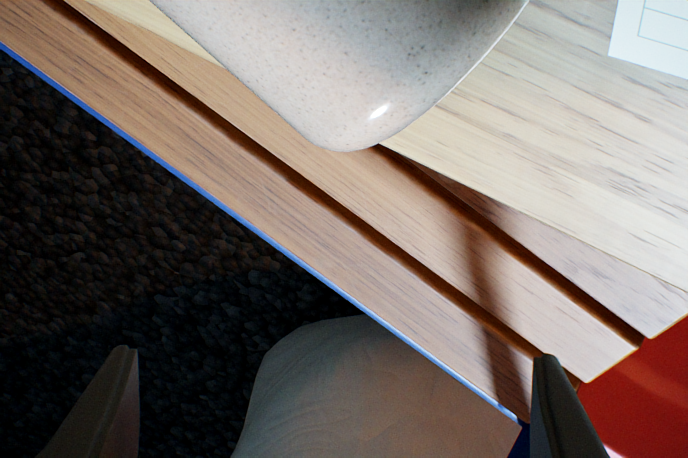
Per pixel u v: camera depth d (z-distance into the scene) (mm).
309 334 1769
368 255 1044
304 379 1669
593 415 1409
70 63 1028
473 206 987
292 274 1828
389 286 1055
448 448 1607
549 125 525
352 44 421
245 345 1933
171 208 1829
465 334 1058
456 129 540
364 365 1651
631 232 542
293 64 428
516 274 1010
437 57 421
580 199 540
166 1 434
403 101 427
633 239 543
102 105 1041
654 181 525
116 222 1875
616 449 1404
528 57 512
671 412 1437
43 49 1028
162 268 1898
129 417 250
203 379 2000
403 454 1597
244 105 999
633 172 526
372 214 1020
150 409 2075
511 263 1005
